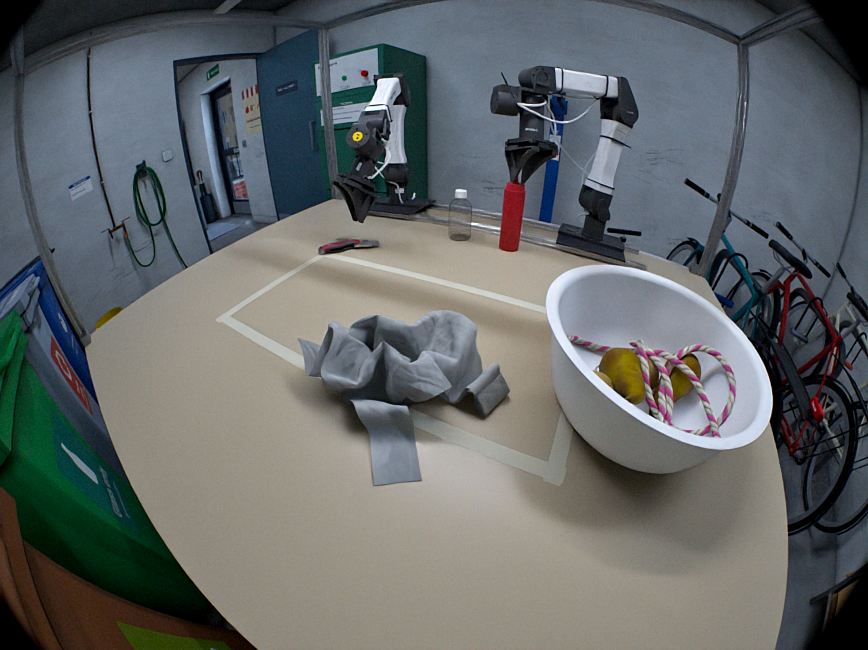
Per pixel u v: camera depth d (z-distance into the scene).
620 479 0.272
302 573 0.207
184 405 0.355
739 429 0.199
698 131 1.103
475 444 0.327
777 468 0.208
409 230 0.863
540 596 0.188
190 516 0.230
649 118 1.250
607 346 0.419
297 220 1.004
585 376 0.231
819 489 0.462
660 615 0.137
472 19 1.348
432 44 1.574
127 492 0.509
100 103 0.893
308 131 2.182
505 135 1.793
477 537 0.242
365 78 1.452
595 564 0.203
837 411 0.576
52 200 0.863
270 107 2.205
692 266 0.688
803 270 0.398
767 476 0.207
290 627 0.161
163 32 0.985
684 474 0.257
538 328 0.493
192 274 0.705
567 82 0.486
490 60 1.504
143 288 1.854
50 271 0.329
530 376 0.408
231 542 0.219
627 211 1.670
